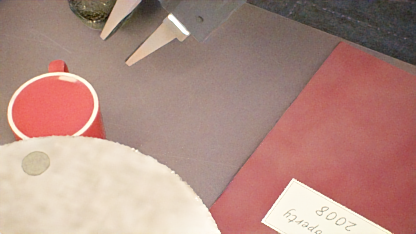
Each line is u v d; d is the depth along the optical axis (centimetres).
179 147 79.6
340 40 87.3
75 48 87.5
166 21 60.8
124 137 80.4
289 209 73.0
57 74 72.8
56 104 71.0
